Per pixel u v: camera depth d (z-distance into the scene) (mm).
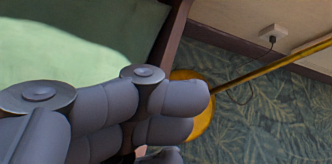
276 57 1543
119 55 584
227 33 1334
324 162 1594
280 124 1494
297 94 1681
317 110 1741
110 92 66
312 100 1750
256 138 1356
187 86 79
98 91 64
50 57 496
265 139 1389
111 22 598
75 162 67
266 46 1462
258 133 1376
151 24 682
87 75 528
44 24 508
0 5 483
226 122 1284
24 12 498
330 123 1772
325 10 1171
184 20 742
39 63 483
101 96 64
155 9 711
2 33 465
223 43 1396
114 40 587
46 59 491
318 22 1254
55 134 50
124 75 73
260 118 1423
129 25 627
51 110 53
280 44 1442
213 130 1225
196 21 1242
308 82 1797
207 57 1364
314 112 1715
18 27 483
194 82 81
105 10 597
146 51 650
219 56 1414
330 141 1702
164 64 672
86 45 545
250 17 1217
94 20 574
